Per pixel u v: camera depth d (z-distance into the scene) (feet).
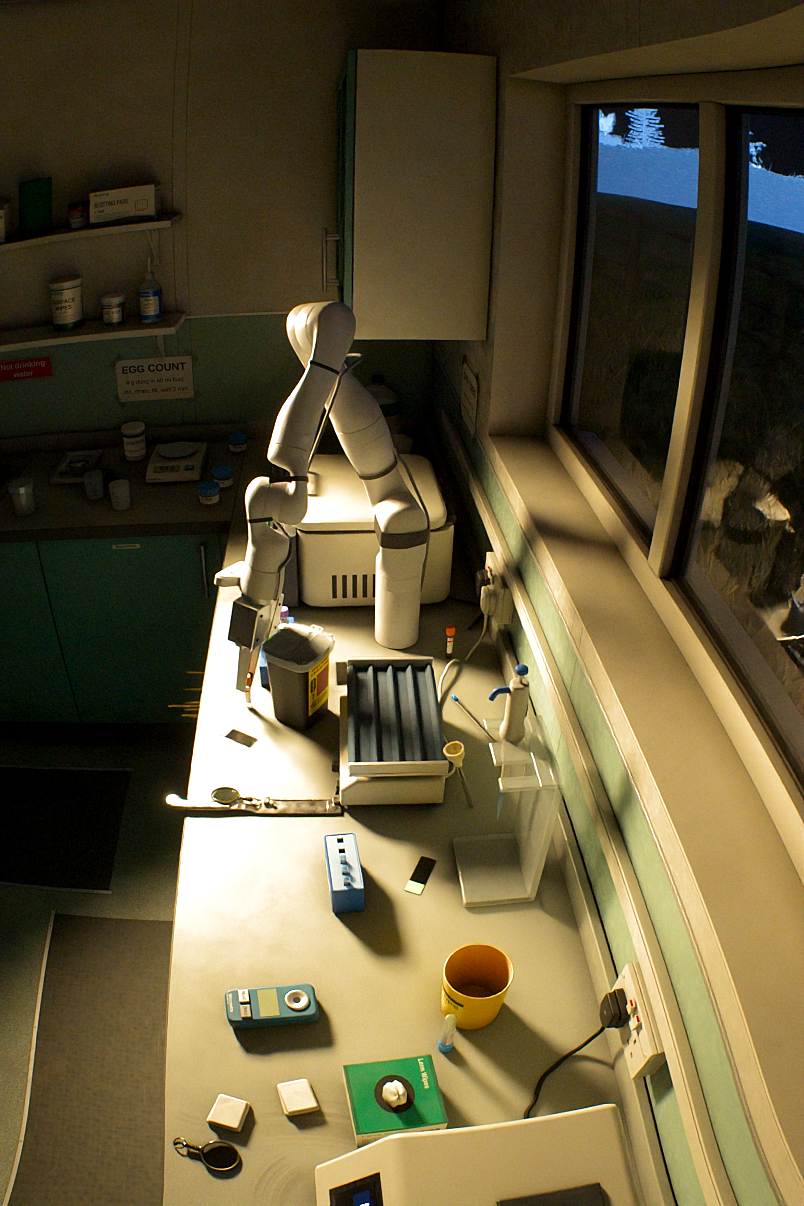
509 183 4.878
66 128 6.623
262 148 7.088
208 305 7.983
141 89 6.510
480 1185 1.805
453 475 7.520
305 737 4.820
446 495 7.574
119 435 8.614
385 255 5.334
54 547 7.264
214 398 8.561
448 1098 2.839
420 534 5.120
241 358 8.343
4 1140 4.498
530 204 4.970
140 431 8.165
